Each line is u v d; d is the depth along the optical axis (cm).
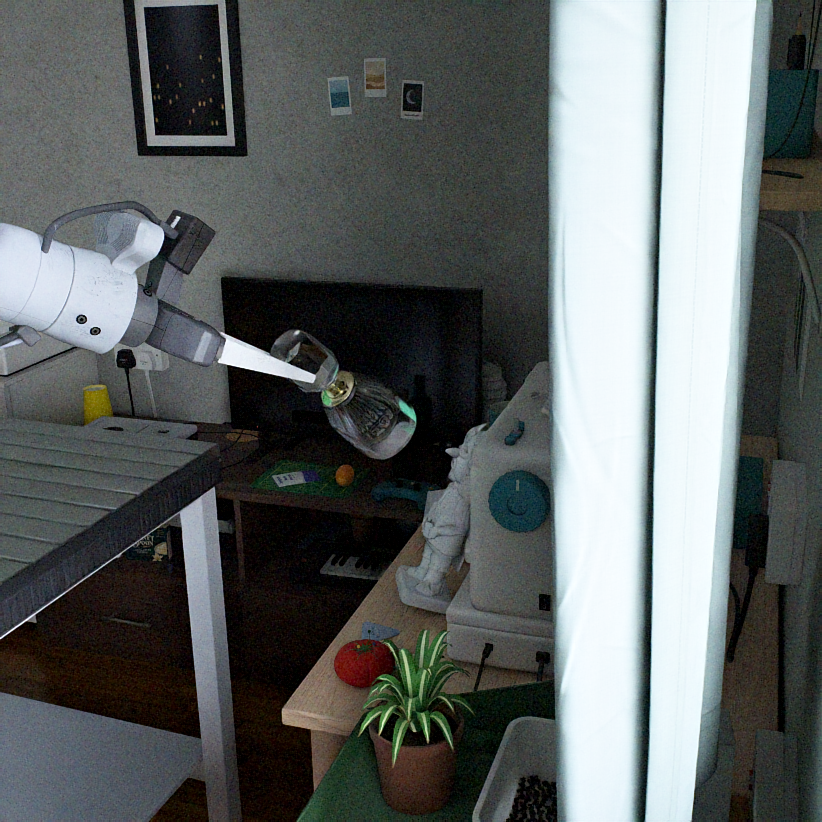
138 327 83.3
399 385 245.3
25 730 203.5
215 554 183.2
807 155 125.3
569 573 59.3
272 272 270.1
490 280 252.5
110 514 151.8
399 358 243.2
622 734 63.8
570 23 52.7
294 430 257.9
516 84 236.7
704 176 55.1
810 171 112.1
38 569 135.6
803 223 168.5
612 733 63.2
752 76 68.3
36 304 77.1
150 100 265.2
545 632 123.2
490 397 246.2
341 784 106.0
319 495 237.2
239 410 261.1
